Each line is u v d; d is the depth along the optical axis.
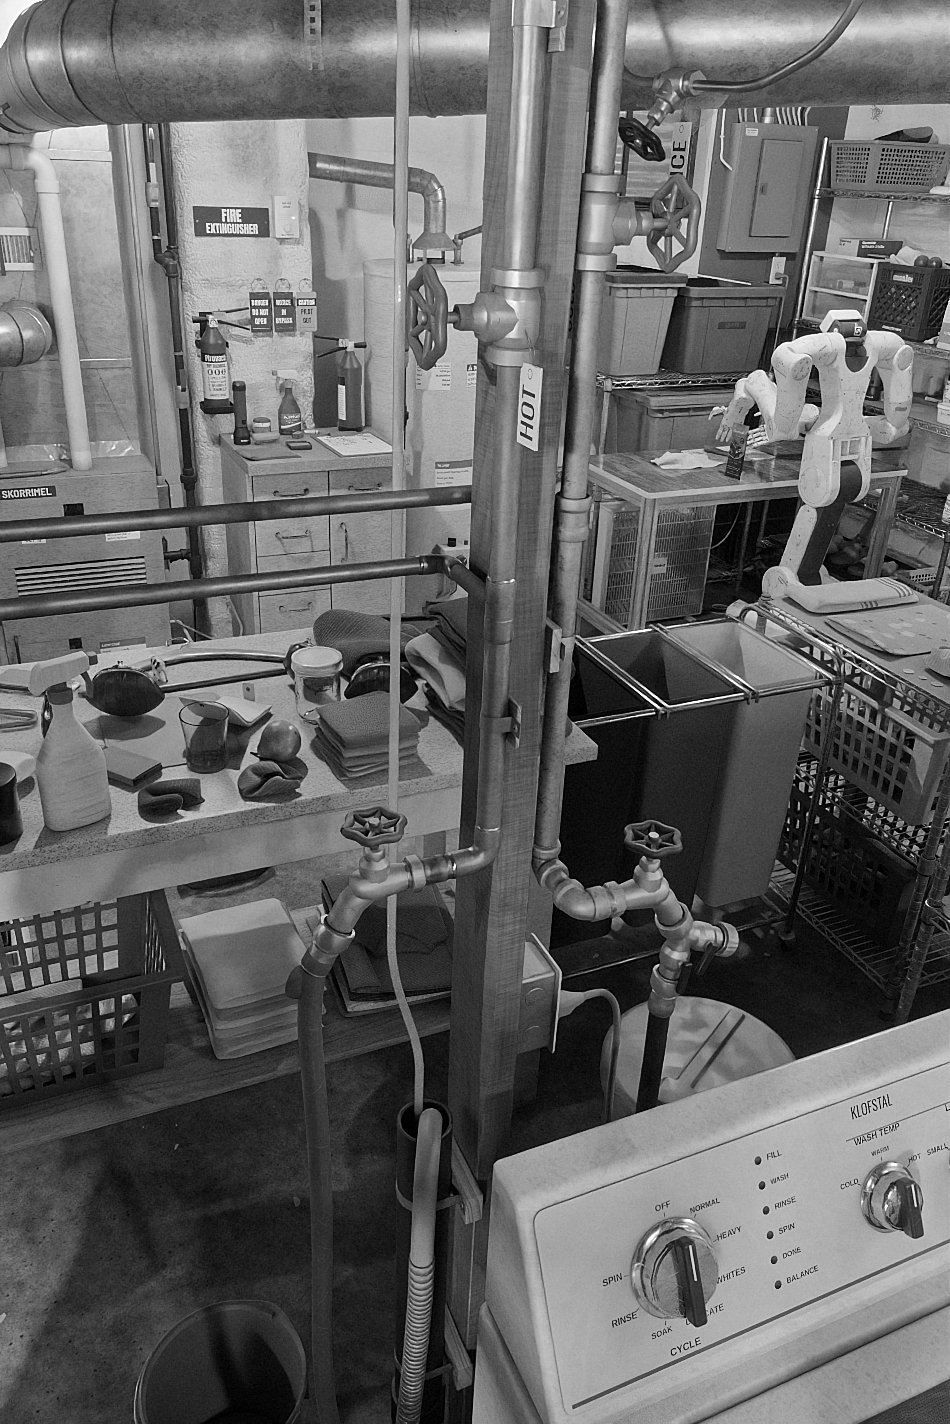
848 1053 1.002
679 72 1.069
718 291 4.399
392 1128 2.270
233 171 3.523
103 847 1.613
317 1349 1.177
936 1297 0.978
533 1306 0.846
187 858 1.738
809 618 2.696
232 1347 1.693
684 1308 0.866
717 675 2.448
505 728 0.901
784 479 4.038
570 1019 2.580
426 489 0.914
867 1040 1.018
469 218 4.340
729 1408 0.892
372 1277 1.967
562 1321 0.850
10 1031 2.091
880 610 2.766
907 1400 0.889
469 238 4.374
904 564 5.101
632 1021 2.018
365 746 1.768
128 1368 1.804
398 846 3.197
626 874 2.580
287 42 1.538
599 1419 0.859
